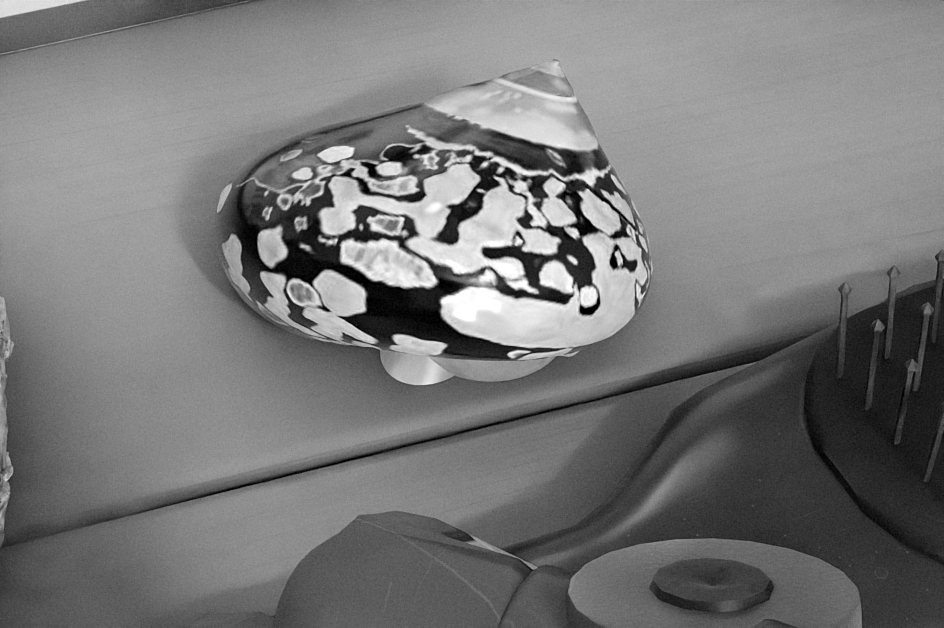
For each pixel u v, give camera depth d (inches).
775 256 13.39
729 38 14.97
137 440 12.43
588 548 10.94
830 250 13.41
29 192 14.02
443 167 11.91
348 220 11.72
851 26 15.03
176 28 15.24
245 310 13.17
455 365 12.54
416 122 12.33
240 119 14.49
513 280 11.57
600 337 12.10
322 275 11.76
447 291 11.52
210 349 12.94
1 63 15.00
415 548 4.76
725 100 14.49
